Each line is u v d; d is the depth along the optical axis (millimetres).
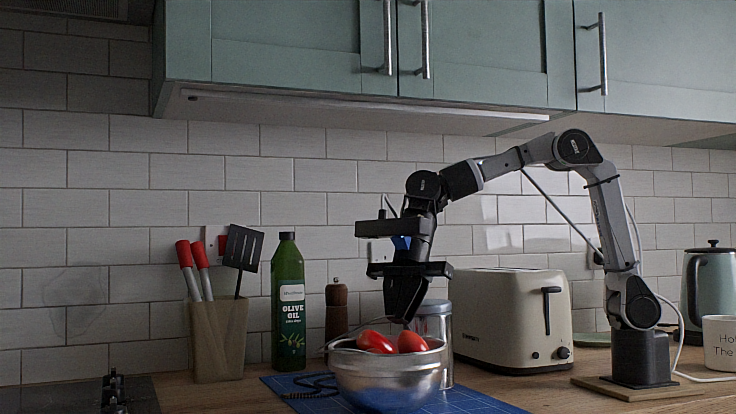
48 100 1197
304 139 1387
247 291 1322
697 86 1416
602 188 1029
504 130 1482
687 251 1484
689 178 1826
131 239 1241
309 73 1058
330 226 1400
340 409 928
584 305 1657
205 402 998
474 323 1240
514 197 1591
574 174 1667
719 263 1426
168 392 1071
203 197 1298
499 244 1566
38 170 1185
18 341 1158
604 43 1251
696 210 1830
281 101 1089
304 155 1385
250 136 1342
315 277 1381
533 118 1290
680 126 1473
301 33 1065
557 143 1013
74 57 1219
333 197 1406
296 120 1317
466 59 1187
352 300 1411
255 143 1345
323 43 1079
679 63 1398
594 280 1674
